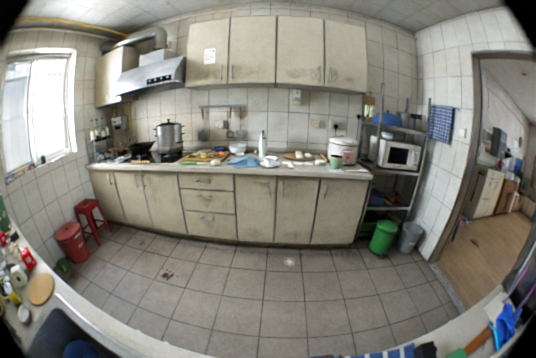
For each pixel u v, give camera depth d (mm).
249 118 1811
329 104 1702
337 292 1203
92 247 1358
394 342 694
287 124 1808
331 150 1559
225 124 1847
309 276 1381
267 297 1192
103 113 1673
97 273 1083
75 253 1050
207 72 1373
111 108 1755
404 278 1208
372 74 1532
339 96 1661
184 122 1859
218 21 1189
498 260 844
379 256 1526
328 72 1314
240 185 1464
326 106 1711
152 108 1811
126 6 857
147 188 1545
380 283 1218
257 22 1187
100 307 794
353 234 1568
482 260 1008
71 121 1210
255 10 1373
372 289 1177
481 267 931
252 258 1582
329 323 956
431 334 212
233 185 1467
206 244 1724
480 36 358
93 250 1324
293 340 859
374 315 948
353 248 1679
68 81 1036
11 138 417
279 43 1254
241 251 1663
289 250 1691
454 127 1042
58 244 1008
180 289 1182
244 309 1085
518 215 1391
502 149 1347
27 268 197
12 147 450
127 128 1864
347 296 1154
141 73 1292
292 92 1689
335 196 1444
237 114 1803
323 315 1023
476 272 914
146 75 1269
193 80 1402
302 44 1242
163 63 1302
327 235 1585
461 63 737
